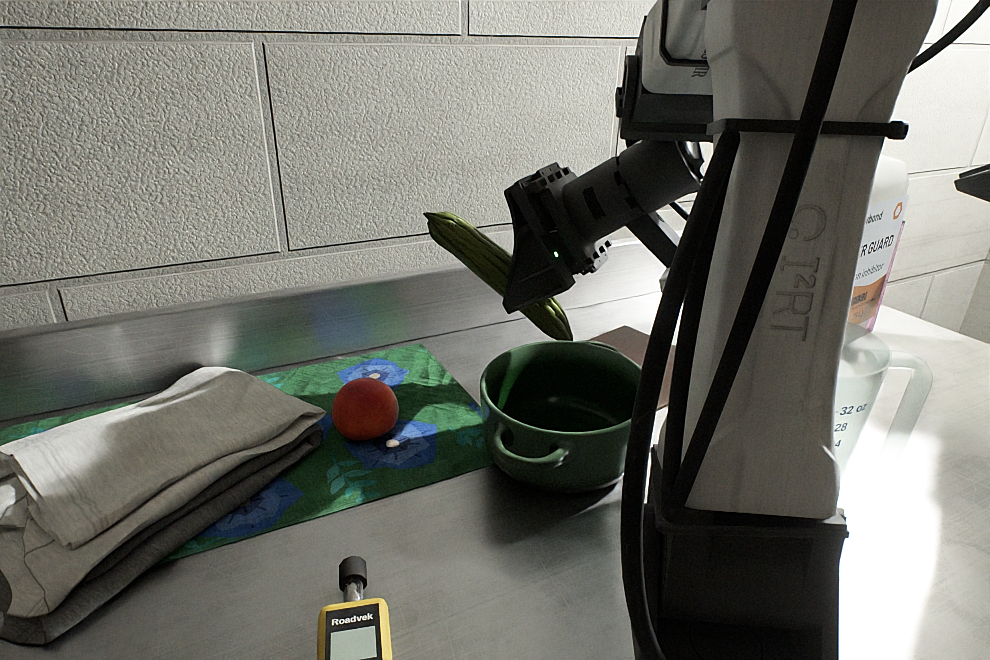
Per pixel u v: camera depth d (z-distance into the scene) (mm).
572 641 377
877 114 213
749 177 223
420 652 369
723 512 269
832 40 182
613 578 421
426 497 492
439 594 407
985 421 604
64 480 464
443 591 409
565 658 367
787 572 258
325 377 657
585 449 459
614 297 859
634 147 515
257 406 551
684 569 260
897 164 669
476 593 408
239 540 446
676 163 491
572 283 554
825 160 216
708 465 250
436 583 415
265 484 492
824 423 243
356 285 681
